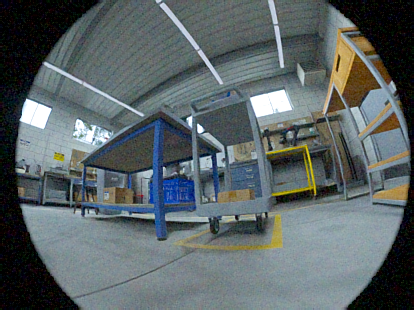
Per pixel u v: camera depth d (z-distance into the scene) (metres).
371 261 0.147
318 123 2.795
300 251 0.365
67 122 2.969
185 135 1.155
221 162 3.694
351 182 2.131
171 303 0.190
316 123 2.810
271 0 1.204
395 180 0.901
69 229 0.614
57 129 2.642
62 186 2.671
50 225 0.564
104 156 1.440
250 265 0.355
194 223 1.350
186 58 2.863
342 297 0.109
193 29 2.106
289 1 1.346
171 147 1.441
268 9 1.607
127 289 0.212
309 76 2.445
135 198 4.817
